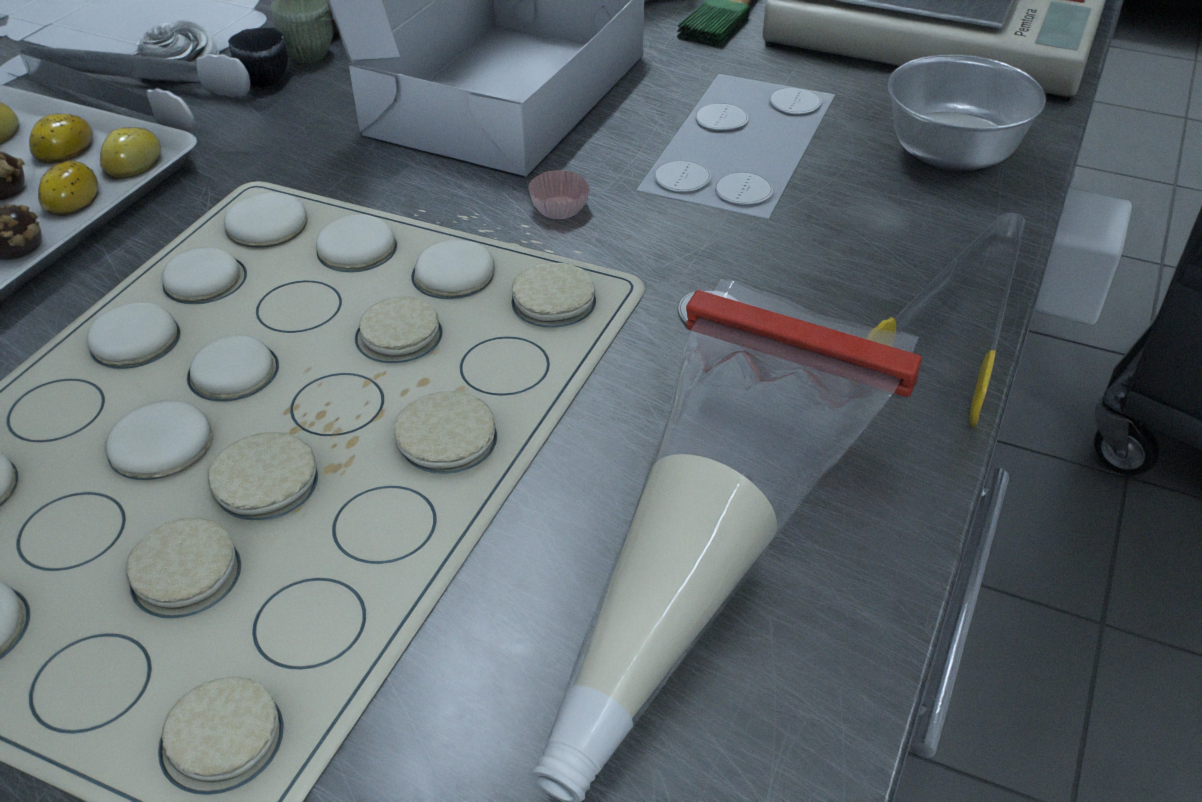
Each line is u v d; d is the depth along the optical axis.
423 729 0.445
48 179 0.696
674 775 0.430
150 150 0.738
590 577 0.499
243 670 0.463
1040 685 1.504
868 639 0.474
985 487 0.677
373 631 0.477
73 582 0.497
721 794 0.424
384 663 0.465
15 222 0.661
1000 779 1.407
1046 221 0.693
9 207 0.672
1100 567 1.646
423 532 0.516
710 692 0.456
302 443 0.543
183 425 0.553
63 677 0.462
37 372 0.598
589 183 0.729
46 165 0.748
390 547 0.510
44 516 0.525
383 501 0.530
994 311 0.630
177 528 0.505
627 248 0.677
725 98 0.806
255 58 0.808
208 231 0.691
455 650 0.472
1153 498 1.742
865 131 0.773
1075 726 1.459
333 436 0.561
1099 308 0.818
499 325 0.623
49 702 0.453
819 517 0.523
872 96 0.808
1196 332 1.565
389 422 0.568
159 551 0.496
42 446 0.558
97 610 0.486
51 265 0.671
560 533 0.517
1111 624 1.573
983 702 1.486
